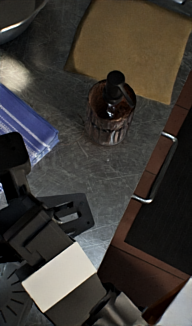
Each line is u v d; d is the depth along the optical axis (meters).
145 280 1.659
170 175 1.802
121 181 0.878
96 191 0.867
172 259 1.686
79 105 0.929
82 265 0.480
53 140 0.880
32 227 0.468
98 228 0.843
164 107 0.940
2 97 0.905
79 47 0.972
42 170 0.876
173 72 0.965
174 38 0.995
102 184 0.873
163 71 0.964
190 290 0.997
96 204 0.859
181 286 1.047
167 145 1.853
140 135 0.914
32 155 0.864
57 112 0.921
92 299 0.486
